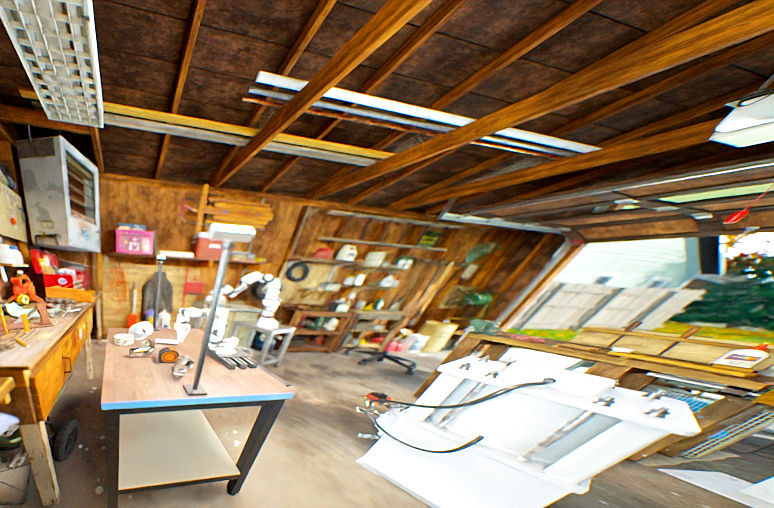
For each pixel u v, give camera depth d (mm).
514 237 3135
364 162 1894
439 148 1511
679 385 1296
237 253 2452
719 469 1322
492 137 1514
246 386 714
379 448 1126
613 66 978
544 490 741
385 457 1109
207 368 838
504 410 810
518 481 782
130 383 692
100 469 1090
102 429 1365
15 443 786
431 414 1024
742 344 1092
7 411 617
